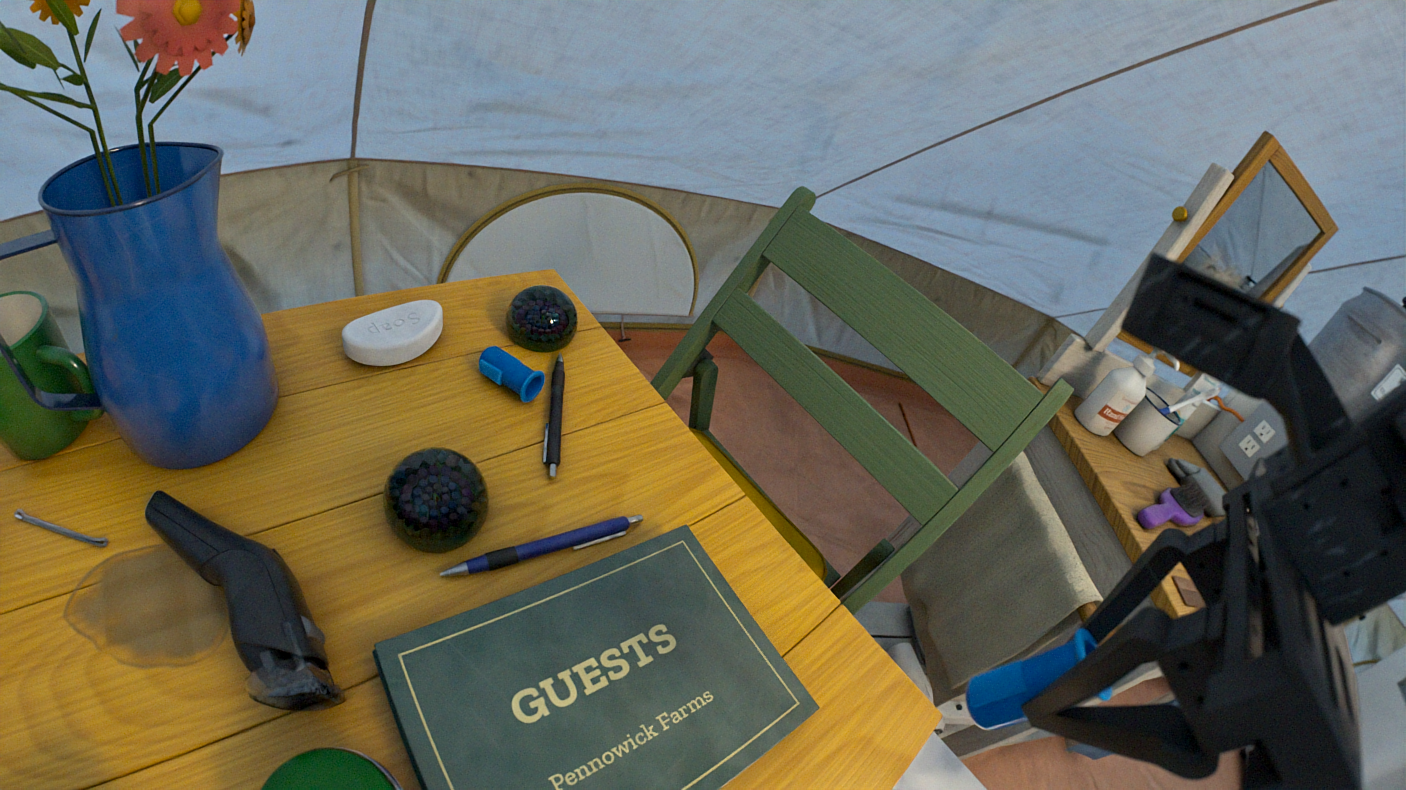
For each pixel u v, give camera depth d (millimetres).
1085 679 126
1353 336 531
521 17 516
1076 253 1125
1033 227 1075
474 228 1149
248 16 179
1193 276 106
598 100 745
